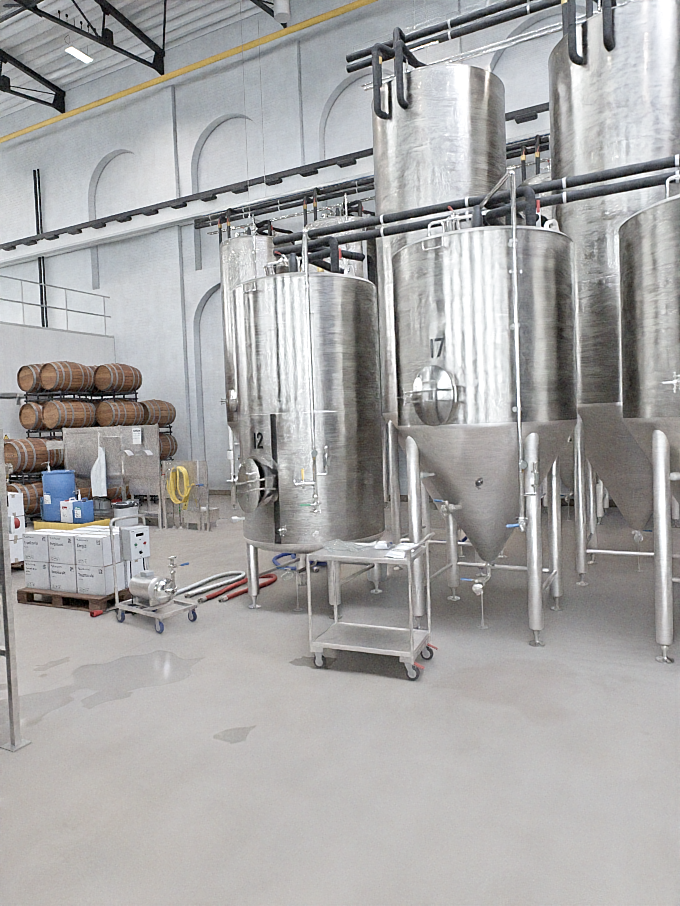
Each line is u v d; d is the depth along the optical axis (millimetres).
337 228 6741
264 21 15014
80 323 18437
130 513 10270
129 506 10234
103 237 16892
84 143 17983
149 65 16038
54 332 16125
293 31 13973
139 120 16985
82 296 18341
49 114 18587
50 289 18957
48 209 18817
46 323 18909
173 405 16778
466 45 12832
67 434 12422
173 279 16554
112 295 17783
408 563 4317
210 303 16506
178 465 11237
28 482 12392
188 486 10816
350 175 13656
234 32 15424
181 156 16384
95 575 6434
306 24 13774
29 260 19242
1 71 16534
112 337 17799
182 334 16509
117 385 14296
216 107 15789
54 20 13553
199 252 16516
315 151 14560
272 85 15003
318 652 4657
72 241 17733
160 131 16499
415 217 6374
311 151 14608
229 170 16008
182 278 16536
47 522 11717
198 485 10773
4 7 13333
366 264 6706
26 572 6861
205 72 15890
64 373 13393
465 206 6112
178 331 16567
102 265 18248
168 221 15822
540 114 11787
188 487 11107
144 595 5884
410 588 4323
